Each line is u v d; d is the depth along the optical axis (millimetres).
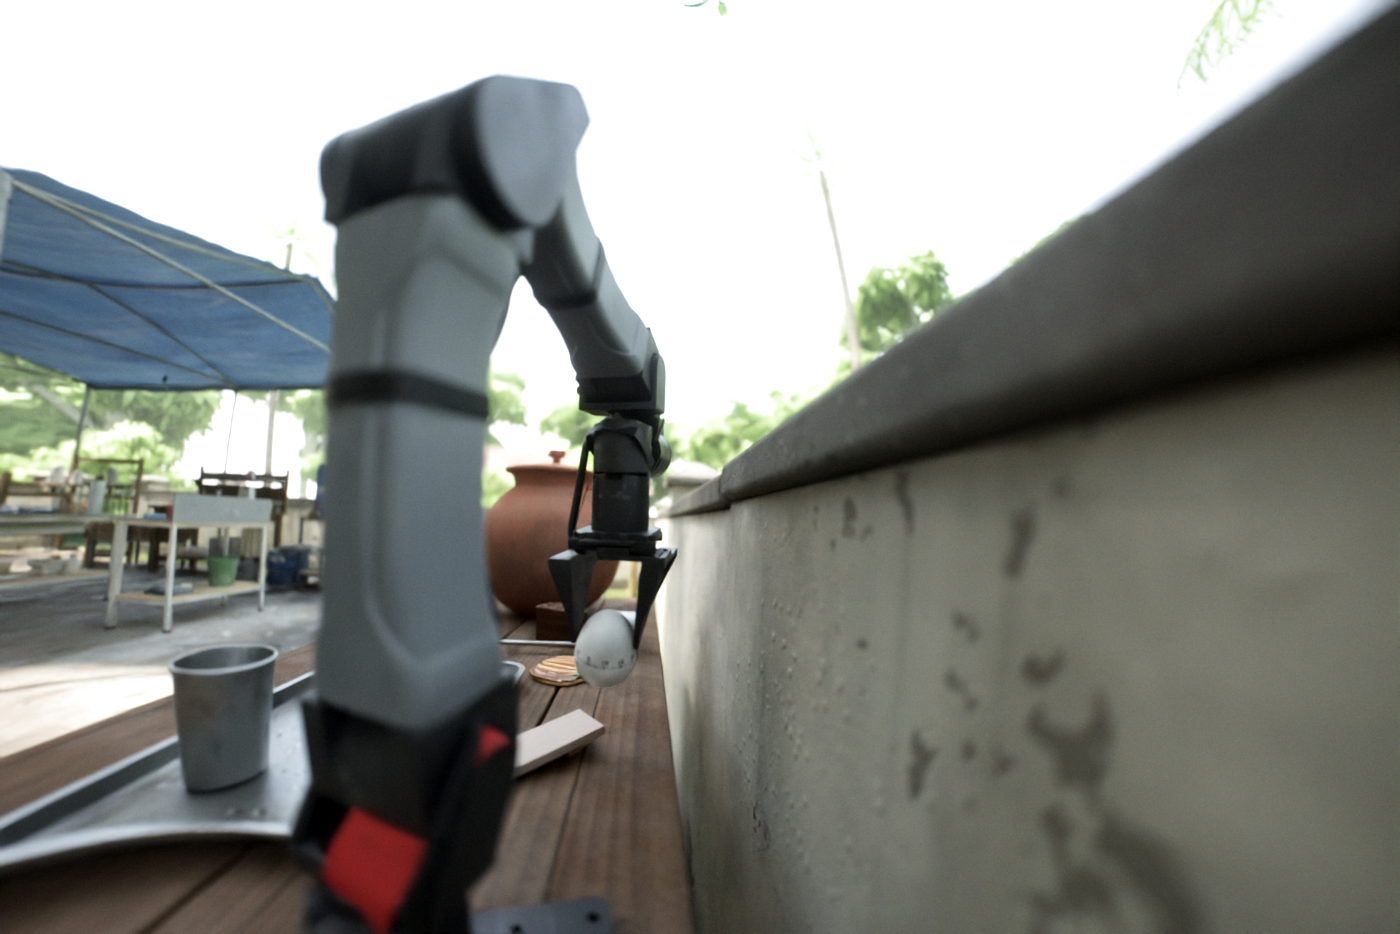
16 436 10981
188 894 171
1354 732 52
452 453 156
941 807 142
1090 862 82
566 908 188
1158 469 80
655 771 347
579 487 398
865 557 223
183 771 225
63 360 4016
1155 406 81
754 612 446
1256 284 53
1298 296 50
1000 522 131
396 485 133
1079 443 102
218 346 3904
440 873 121
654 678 575
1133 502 86
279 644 2365
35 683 1532
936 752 151
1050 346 95
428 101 127
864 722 208
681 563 1410
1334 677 53
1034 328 100
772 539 396
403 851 125
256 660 288
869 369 194
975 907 114
